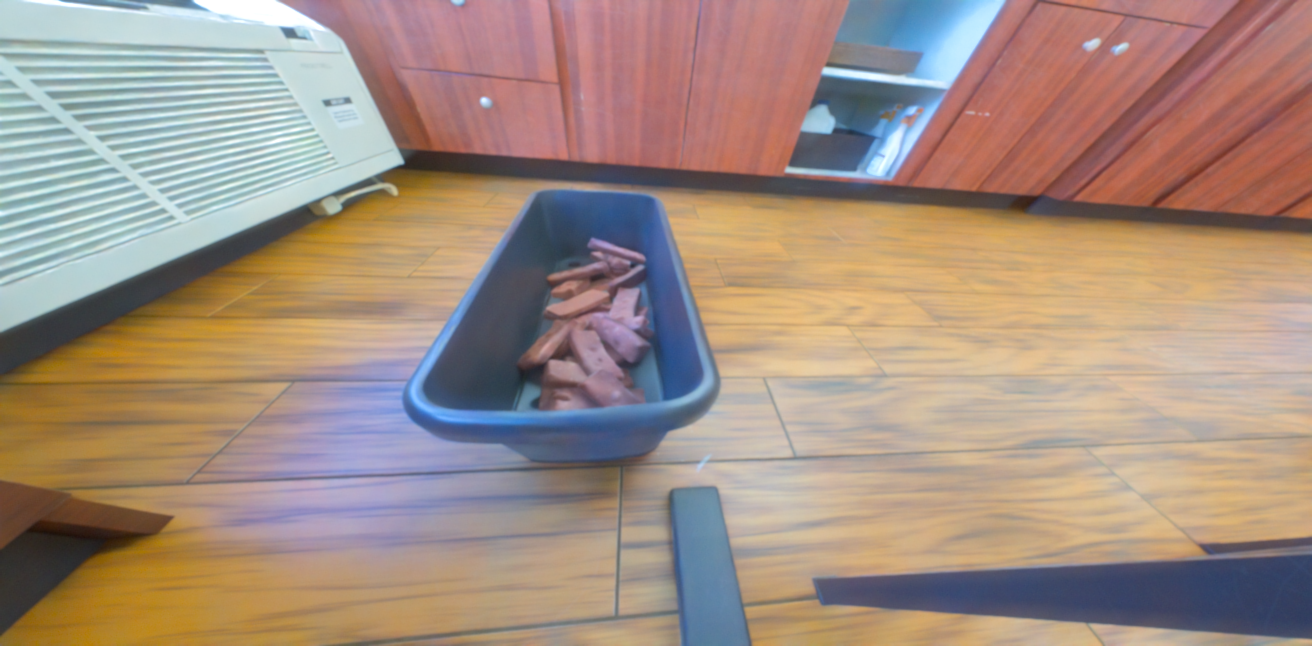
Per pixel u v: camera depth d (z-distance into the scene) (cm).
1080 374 60.4
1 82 37.1
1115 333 72.8
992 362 60.6
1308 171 132.1
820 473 40.2
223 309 53.4
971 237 115.7
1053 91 106.5
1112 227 143.5
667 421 23.1
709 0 84.2
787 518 35.7
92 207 43.4
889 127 135.7
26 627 24.7
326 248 71.1
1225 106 109.9
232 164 58.0
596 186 123.1
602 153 111.4
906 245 103.8
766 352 57.1
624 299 52.3
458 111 99.1
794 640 28.0
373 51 88.4
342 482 34.6
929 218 129.3
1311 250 143.1
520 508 34.1
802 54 94.3
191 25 52.0
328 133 75.6
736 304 68.2
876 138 121.9
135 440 36.0
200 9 56.4
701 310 65.4
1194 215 155.8
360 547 30.3
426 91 94.7
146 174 47.9
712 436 43.0
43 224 39.5
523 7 82.8
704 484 37.9
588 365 38.3
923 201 144.1
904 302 75.2
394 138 105.1
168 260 50.0
